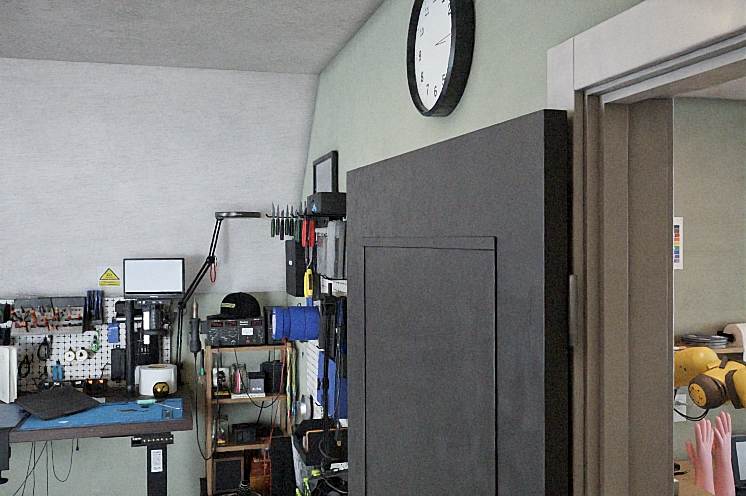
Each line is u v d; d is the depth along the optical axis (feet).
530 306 3.129
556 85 3.219
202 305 11.053
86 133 8.662
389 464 4.877
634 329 3.150
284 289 11.351
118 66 8.122
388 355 4.877
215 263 10.649
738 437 8.901
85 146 8.789
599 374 3.107
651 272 3.169
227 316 10.255
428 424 4.224
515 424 3.261
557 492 3.052
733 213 10.422
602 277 3.077
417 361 4.380
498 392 3.410
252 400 10.290
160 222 9.881
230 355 11.170
